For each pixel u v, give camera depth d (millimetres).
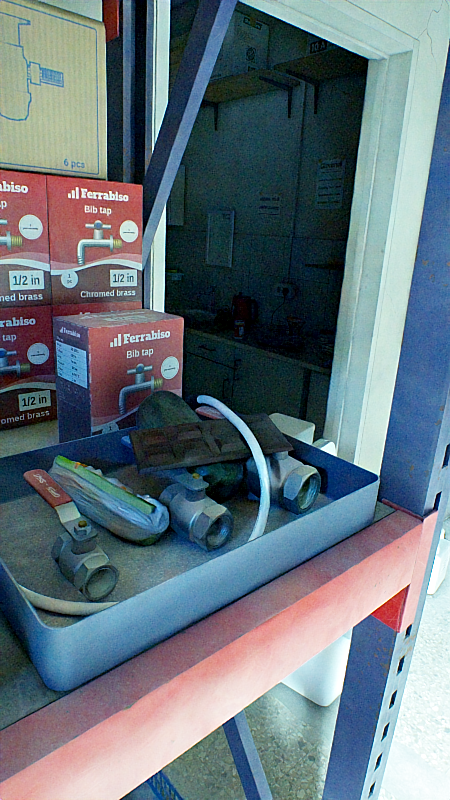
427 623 2042
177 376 588
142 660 292
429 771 1457
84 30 547
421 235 417
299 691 1695
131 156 796
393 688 544
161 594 293
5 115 519
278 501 440
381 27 1342
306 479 430
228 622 325
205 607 323
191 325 3668
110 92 737
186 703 296
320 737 1546
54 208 568
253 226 3549
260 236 3501
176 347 576
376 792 617
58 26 528
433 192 403
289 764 1460
